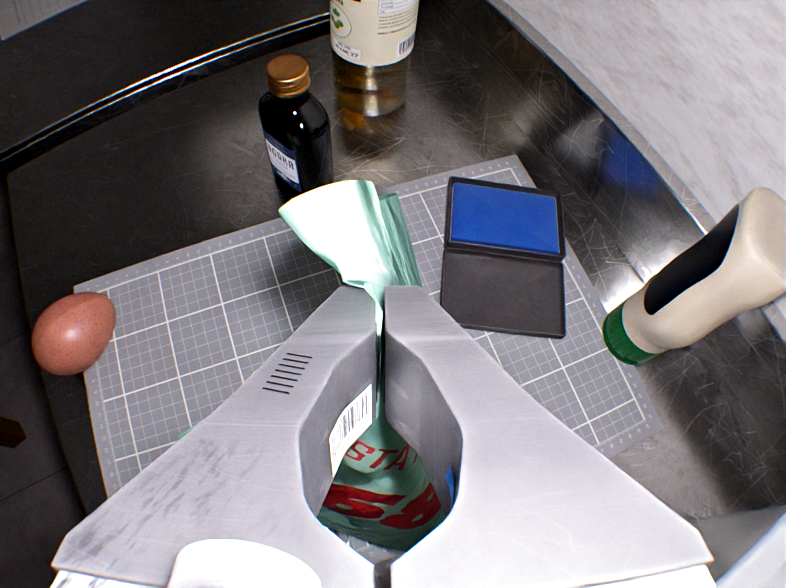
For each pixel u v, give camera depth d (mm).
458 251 418
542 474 65
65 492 1064
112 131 459
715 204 345
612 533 56
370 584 50
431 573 52
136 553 51
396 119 487
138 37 524
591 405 379
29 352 1203
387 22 375
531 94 452
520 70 447
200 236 416
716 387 395
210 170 446
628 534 55
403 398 101
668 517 57
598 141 403
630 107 378
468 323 396
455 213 425
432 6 518
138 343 370
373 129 480
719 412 386
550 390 382
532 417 76
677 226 365
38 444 1103
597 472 65
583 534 56
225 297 392
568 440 71
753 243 235
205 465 65
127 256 403
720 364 380
